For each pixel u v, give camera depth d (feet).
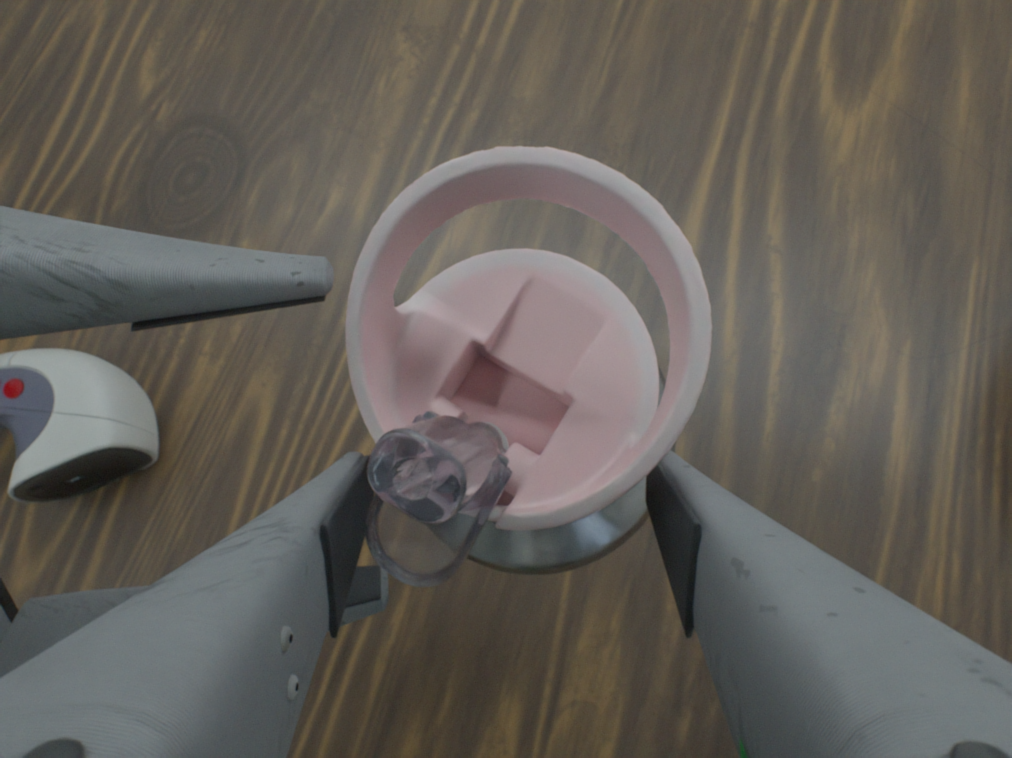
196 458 1.511
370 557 1.432
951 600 1.339
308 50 1.778
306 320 1.580
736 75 1.677
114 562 1.463
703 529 0.318
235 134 1.725
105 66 1.806
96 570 1.461
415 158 1.674
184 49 1.804
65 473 1.365
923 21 1.684
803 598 0.243
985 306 1.488
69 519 1.494
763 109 1.648
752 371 1.483
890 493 1.399
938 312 1.491
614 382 0.412
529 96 1.699
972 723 0.179
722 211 1.586
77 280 0.370
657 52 1.709
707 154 1.626
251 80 1.765
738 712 0.265
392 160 1.676
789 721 0.217
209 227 1.660
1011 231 1.529
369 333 0.391
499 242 1.601
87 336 1.605
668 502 0.364
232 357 1.568
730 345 1.501
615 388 0.411
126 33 1.830
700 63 1.693
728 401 1.469
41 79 1.808
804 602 0.240
